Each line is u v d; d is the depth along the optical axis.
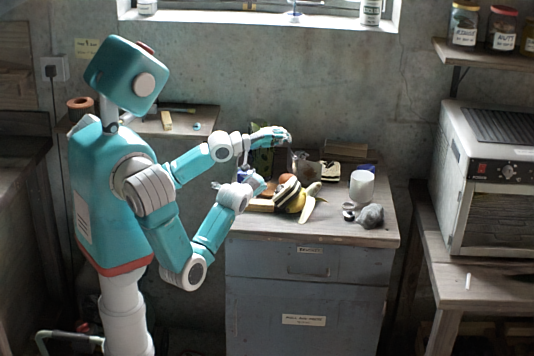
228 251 1.680
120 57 1.131
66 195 2.221
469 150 1.538
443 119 1.811
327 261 1.676
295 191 1.679
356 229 1.643
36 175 2.080
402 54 1.883
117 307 1.387
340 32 1.862
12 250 2.003
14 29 1.885
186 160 1.506
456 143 1.645
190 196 2.187
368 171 1.779
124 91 1.129
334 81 1.943
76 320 2.512
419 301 2.364
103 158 1.161
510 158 1.516
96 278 1.941
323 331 1.804
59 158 2.073
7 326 1.966
